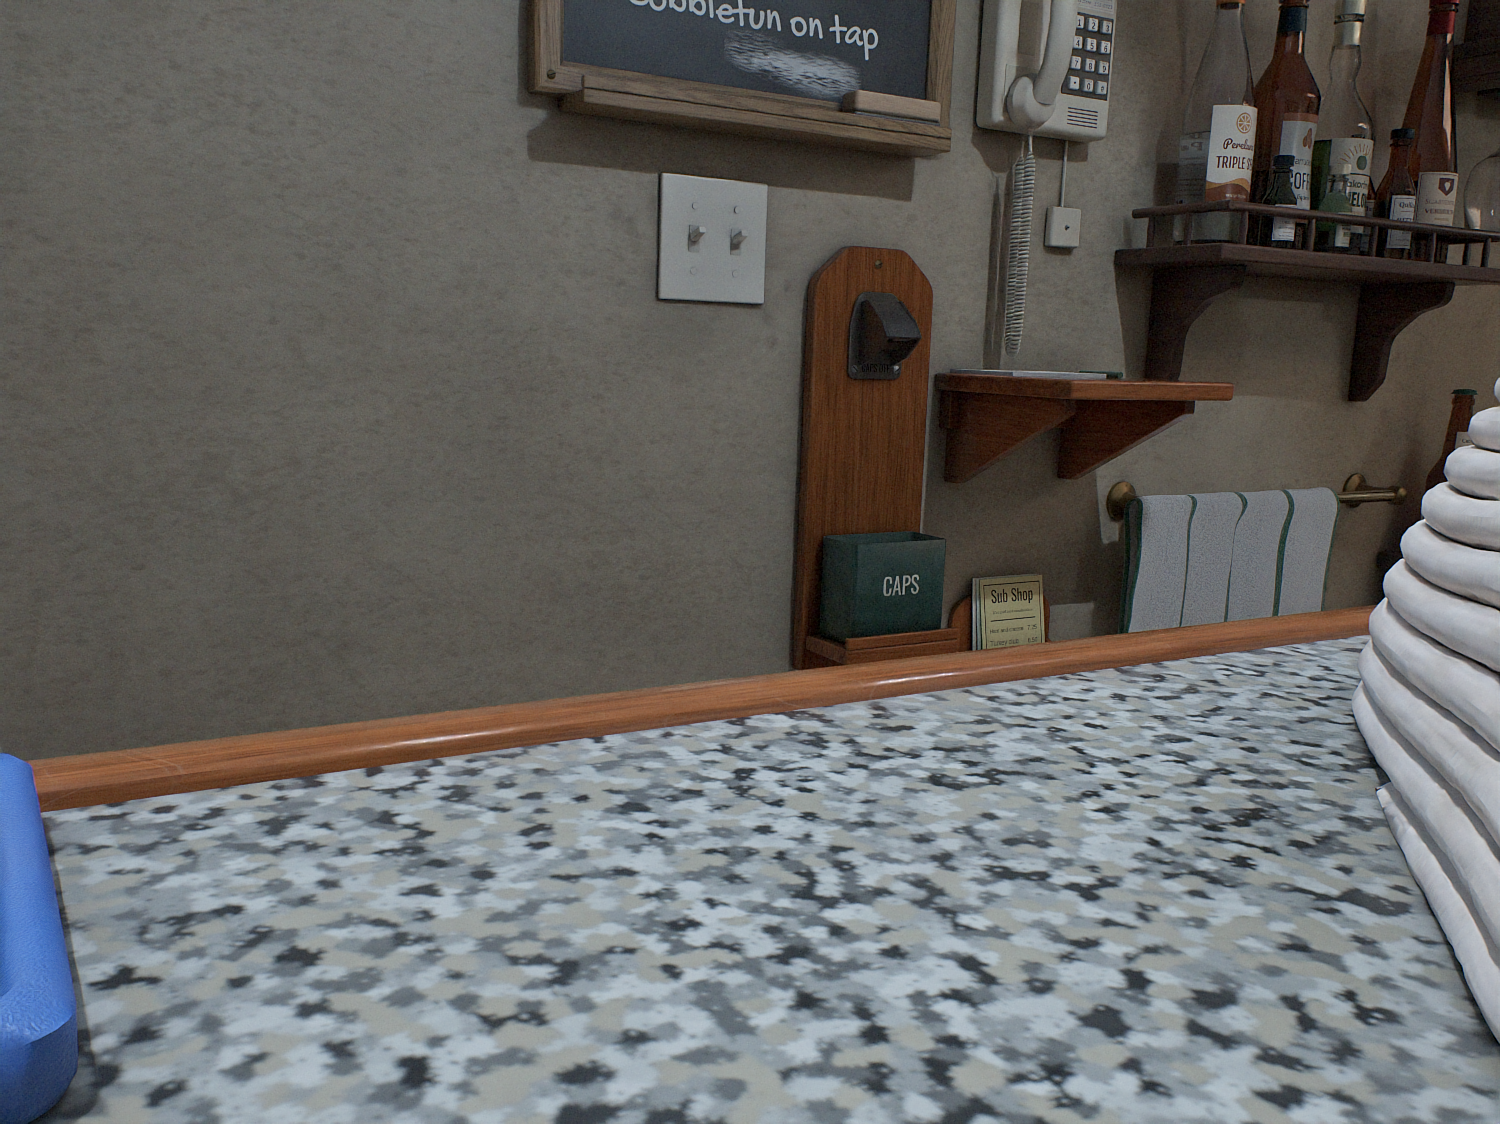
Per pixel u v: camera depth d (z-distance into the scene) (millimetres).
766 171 1280
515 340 1177
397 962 146
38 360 990
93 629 1038
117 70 988
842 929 157
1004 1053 131
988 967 149
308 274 1078
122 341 1017
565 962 147
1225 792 213
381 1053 127
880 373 1360
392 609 1158
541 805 195
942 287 1412
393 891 164
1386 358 1754
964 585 1495
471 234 1142
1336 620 340
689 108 1165
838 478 1359
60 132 975
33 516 1005
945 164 1388
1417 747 193
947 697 265
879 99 1277
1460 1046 136
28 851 147
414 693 1180
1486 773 154
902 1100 122
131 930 151
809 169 1305
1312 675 295
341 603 1134
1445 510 223
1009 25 1358
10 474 993
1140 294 1564
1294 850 189
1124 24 1484
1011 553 1524
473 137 1129
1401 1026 140
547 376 1198
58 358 997
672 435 1273
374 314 1110
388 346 1120
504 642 1217
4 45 950
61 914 155
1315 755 235
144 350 1025
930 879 173
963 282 1426
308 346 1087
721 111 1182
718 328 1280
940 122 1352
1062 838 190
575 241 1191
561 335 1198
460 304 1146
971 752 229
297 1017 133
